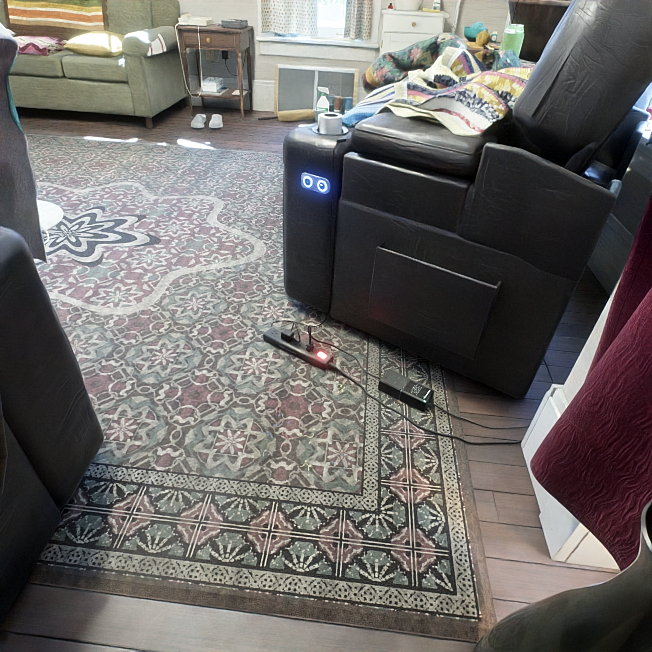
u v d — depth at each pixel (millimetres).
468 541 998
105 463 1111
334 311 1533
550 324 1128
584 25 876
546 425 1081
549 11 1668
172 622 854
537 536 1021
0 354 729
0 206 1129
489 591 922
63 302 1625
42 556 931
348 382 1371
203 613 868
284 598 890
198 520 1007
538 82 951
